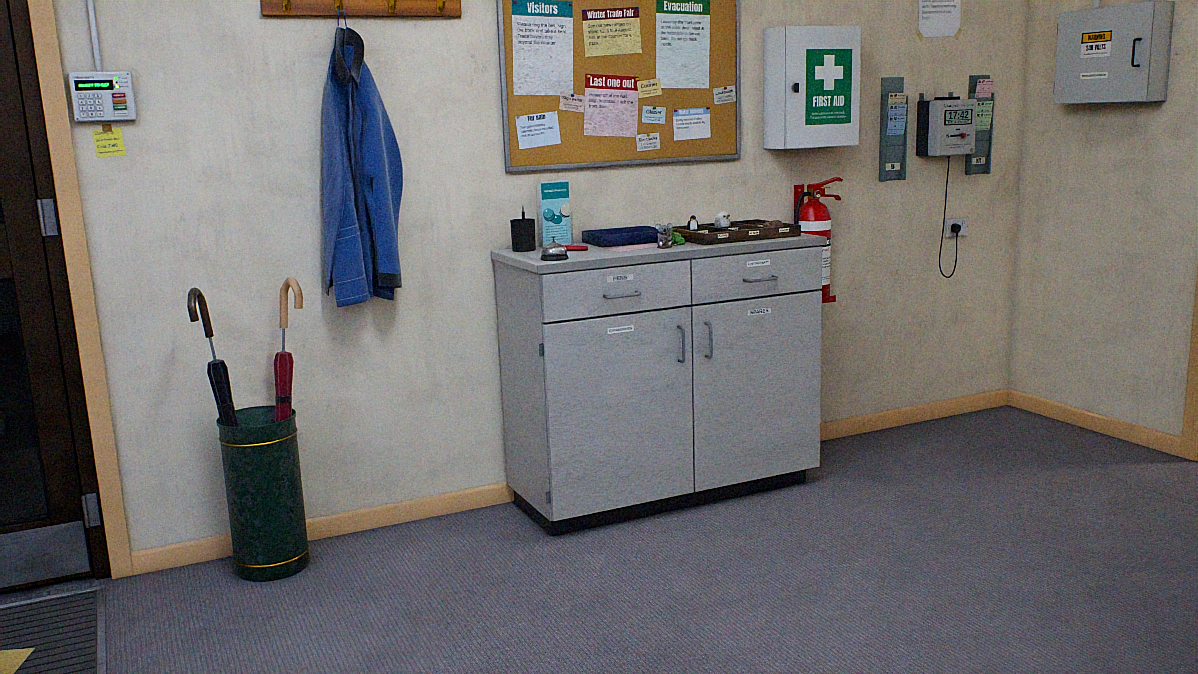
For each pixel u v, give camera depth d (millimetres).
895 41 3978
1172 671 2422
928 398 4387
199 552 3212
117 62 2884
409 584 3014
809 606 2797
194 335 3102
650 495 3378
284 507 3048
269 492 3014
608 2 3446
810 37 3643
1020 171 4366
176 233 3029
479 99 3335
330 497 3370
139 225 2984
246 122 3054
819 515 3414
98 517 3085
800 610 2777
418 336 3395
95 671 2584
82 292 2935
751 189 3828
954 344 4392
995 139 4279
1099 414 4150
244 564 3063
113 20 2861
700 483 3453
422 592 2960
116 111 2881
